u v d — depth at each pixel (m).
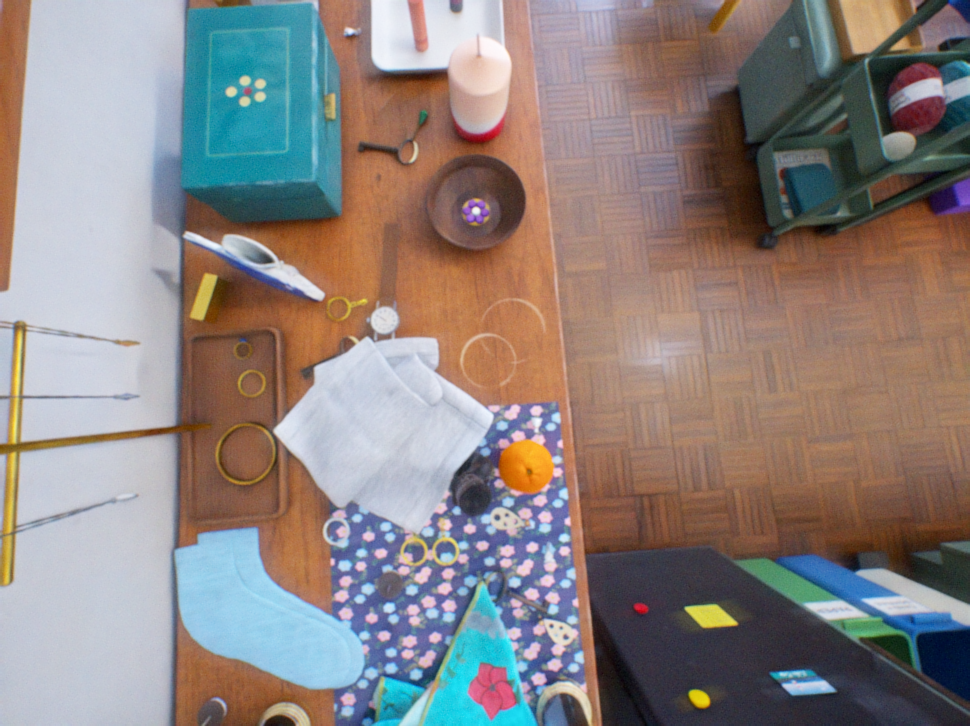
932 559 1.196
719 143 1.421
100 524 0.367
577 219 1.387
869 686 0.641
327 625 0.424
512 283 0.474
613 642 0.803
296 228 0.484
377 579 0.432
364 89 0.507
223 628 0.424
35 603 0.309
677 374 1.319
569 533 0.438
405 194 0.489
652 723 0.623
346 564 0.434
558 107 1.440
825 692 0.632
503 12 0.520
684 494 1.271
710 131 1.427
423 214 0.486
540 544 0.436
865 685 0.644
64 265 0.351
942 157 0.928
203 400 0.450
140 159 0.443
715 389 1.312
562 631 0.422
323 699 0.419
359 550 0.436
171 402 0.463
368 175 0.492
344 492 0.424
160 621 0.426
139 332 0.425
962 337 1.331
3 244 0.218
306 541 0.439
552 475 0.415
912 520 1.259
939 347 1.327
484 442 0.450
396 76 0.509
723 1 1.492
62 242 0.350
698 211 1.389
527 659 0.422
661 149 1.419
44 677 0.312
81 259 0.367
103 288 0.387
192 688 0.421
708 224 1.383
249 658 0.421
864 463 1.281
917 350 1.326
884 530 1.256
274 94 0.405
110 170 0.404
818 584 1.086
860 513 1.262
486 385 0.459
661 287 1.356
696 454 1.286
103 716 0.357
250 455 0.443
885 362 1.322
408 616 0.427
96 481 0.366
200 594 0.428
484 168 0.470
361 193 0.489
